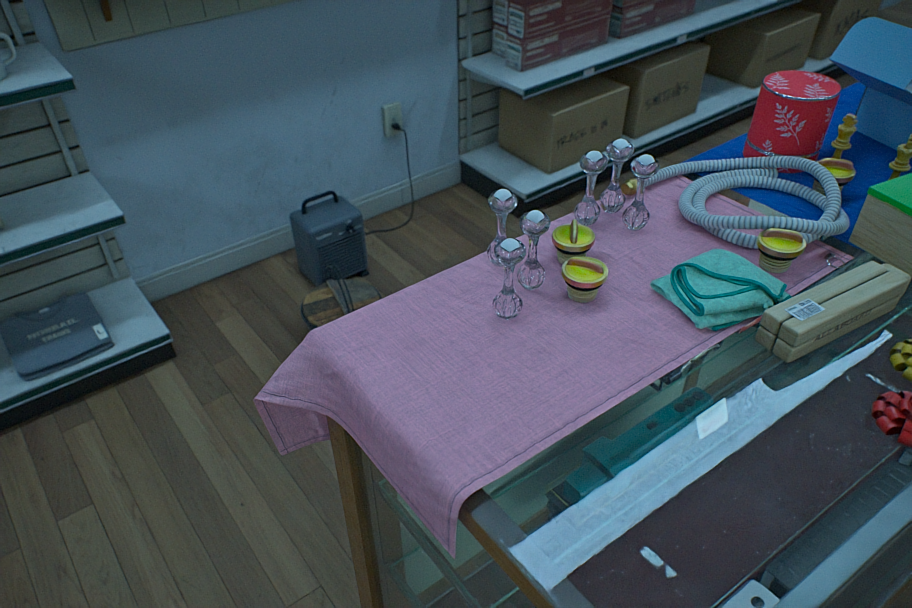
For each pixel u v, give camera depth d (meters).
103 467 1.888
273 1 2.138
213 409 2.032
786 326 0.751
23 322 2.109
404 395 0.742
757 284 0.810
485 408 0.728
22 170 1.973
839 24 3.421
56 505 1.803
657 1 2.768
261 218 2.507
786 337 0.755
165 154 2.194
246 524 1.743
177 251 2.384
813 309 0.766
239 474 1.857
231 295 2.426
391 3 2.382
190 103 2.160
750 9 2.953
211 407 2.038
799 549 1.227
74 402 2.068
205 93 2.171
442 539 0.699
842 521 1.263
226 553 1.686
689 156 3.073
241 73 2.204
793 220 0.876
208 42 2.100
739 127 3.260
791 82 1.036
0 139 1.906
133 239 2.274
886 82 0.985
